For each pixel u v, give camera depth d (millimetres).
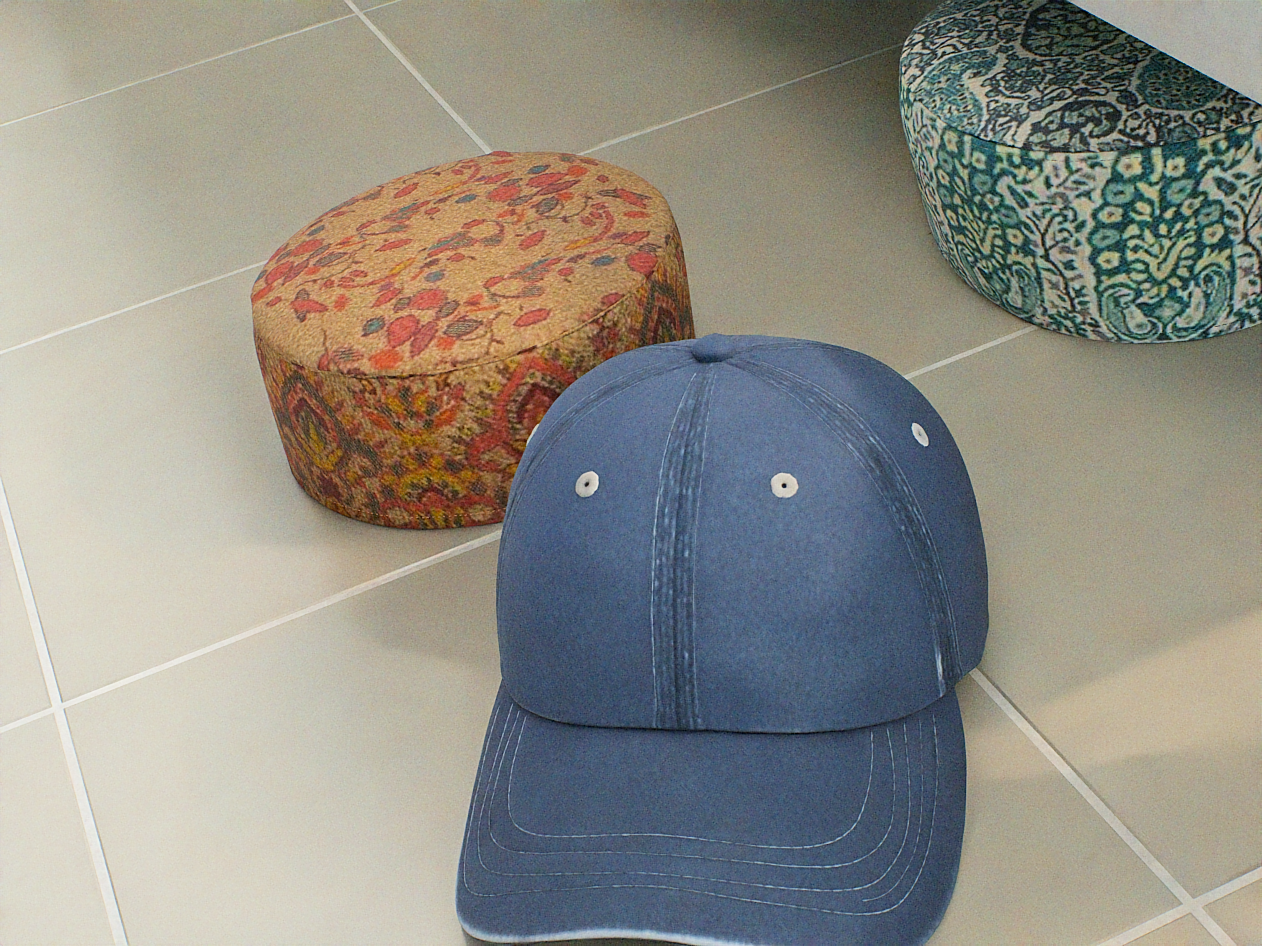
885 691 597
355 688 721
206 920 638
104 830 681
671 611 584
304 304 788
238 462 860
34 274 1044
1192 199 770
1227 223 780
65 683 752
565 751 606
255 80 1215
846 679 589
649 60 1141
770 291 905
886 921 570
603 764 595
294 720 712
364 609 759
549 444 629
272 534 811
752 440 595
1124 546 715
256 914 636
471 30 1223
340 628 752
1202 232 780
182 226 1063
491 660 721
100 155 1159
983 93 811
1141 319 810
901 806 591
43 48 1322
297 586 778
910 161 986
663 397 615
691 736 590
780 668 583
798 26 1146
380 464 779
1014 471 763
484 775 642
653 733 594
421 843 650
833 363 629
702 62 1127
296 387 780
